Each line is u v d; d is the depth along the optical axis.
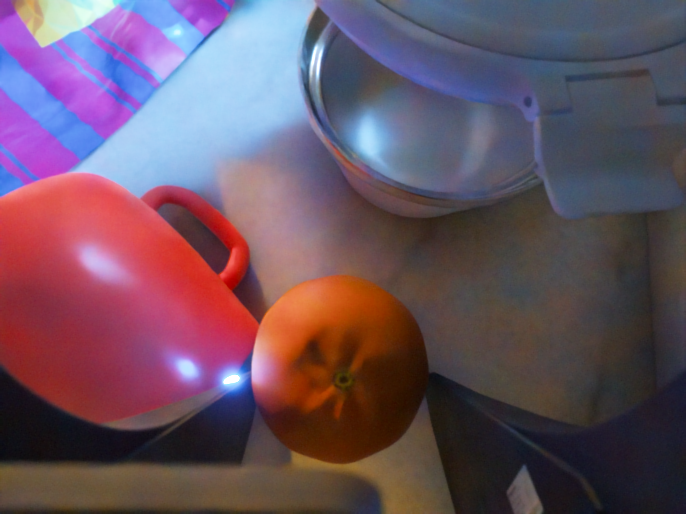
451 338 0.236
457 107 0.270
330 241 0.251
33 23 0.266
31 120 0.267
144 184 0.259
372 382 0.116
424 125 0.268
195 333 0.157
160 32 0.273
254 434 0.219
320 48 0.211
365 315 0.121
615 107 0.093
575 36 0.097
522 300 0.243
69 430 0.051
